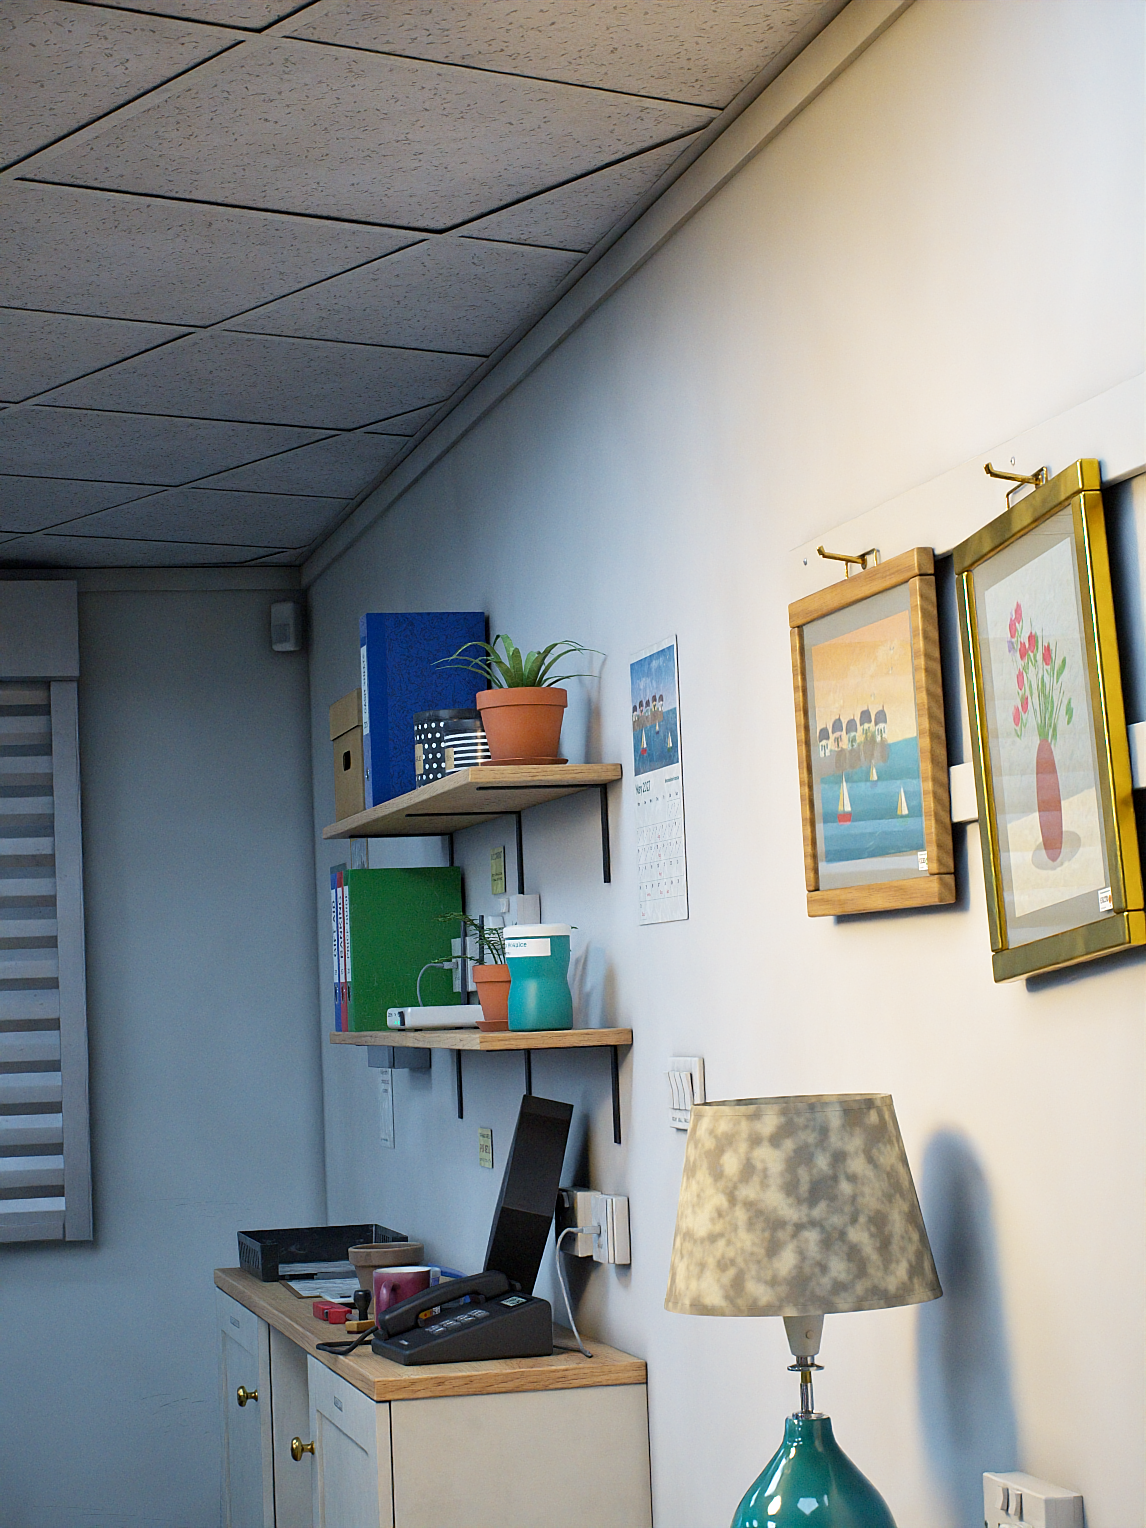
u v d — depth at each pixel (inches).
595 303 162.00
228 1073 264.16
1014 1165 106.98
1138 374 93.77
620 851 160.83
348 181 144.26
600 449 163.14
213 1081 263.83
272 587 267.76
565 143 139.53
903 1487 119.18
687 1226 110.44
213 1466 261.32
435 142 138.20
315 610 263.51
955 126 110.38
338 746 204.02
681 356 147.02
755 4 120.27
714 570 142.26
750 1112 109.22
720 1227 108.93
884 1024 120.17
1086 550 96.11
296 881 266.71
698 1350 147.98
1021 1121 106.25
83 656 264.24
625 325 157.37
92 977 262.30
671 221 146.41
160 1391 260.85
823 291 125.59
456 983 198.81
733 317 138.32
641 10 120.46
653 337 152.01
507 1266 167.82
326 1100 263.55
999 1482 105.24
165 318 171.55
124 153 138.27
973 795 108.73
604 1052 165.24
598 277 160.72
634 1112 159.15
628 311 156.71
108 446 208.44
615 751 161.40
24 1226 255.89
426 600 213.01
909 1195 110.45
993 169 106.84
